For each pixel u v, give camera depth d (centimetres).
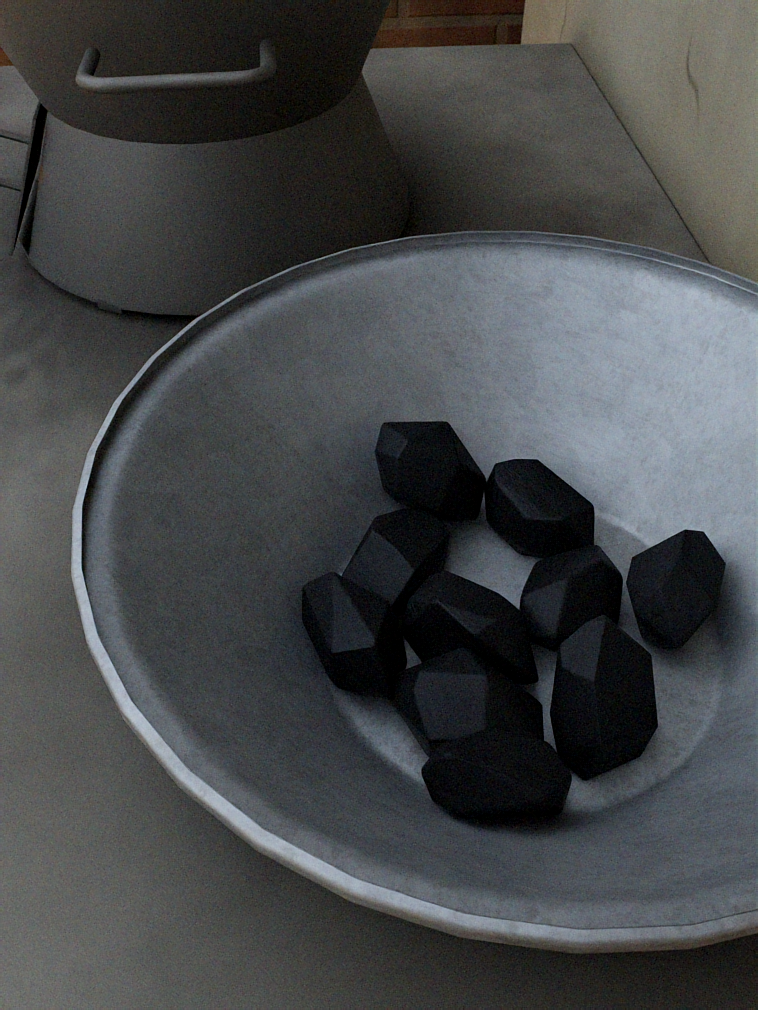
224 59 52.7
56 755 41.9
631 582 45.0
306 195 61.6
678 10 70.7
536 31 108.8
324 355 48.9
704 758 40.7
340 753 39.1
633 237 71.2
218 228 60.2
